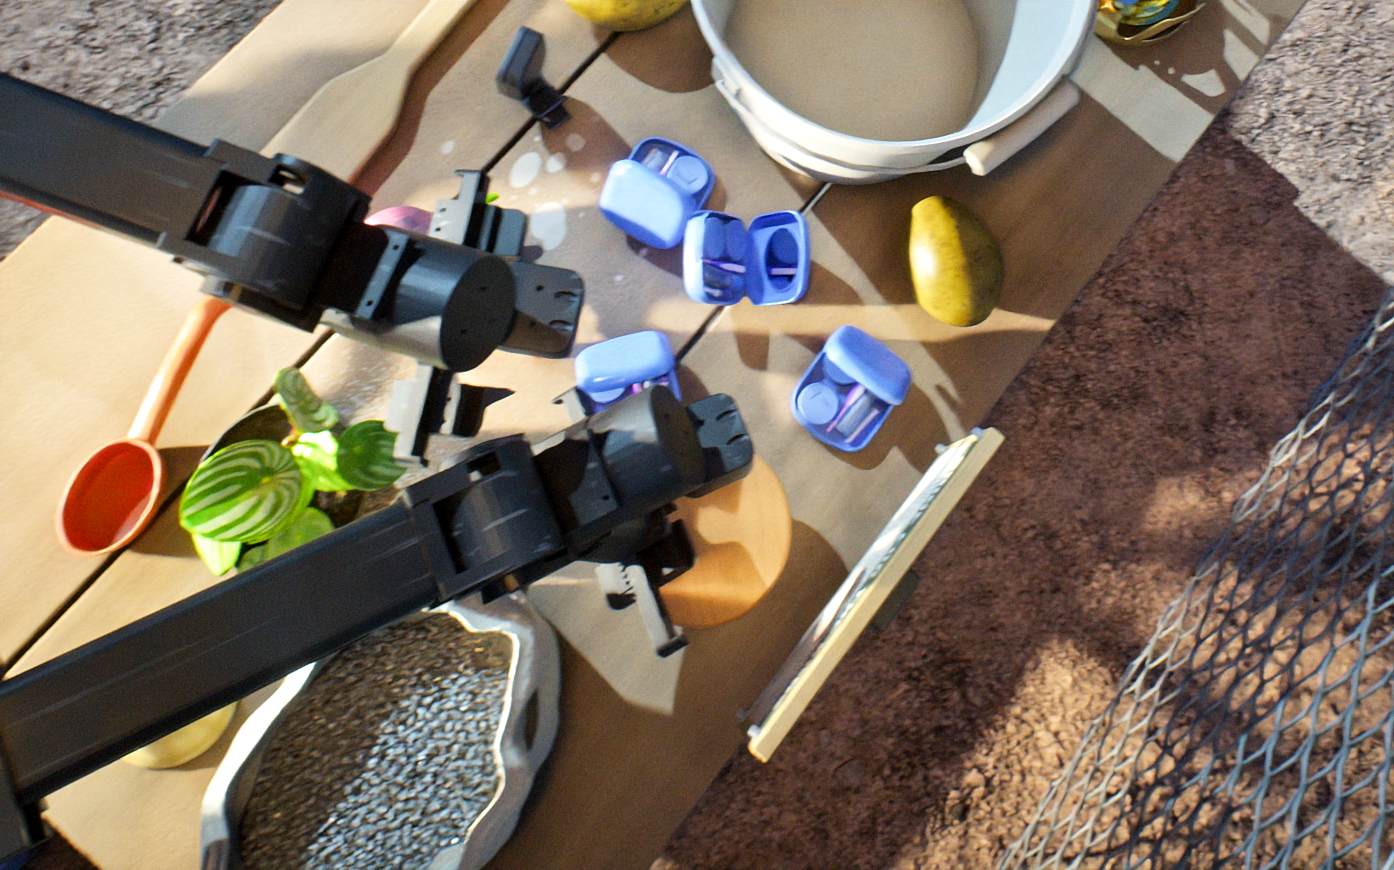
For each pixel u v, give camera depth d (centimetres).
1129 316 205.6
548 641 116.4
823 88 136.4
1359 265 210.8
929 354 131.5
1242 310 207.5
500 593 91.9
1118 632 194.9
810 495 127.4
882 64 137.6
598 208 131.8
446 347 90.7
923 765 188.5
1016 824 188.0
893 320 132.0
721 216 129.9
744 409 128.7
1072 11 115.8
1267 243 210.4
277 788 105.2
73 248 126.7
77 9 201.8
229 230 87.3
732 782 185.8
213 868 99.9
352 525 90.0
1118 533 198.0
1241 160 213.2
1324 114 216.3
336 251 92.5
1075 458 199.9
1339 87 217.7
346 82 130.8
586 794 120.1
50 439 122.8
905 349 131.4
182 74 201.0
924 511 110.0
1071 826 169.6
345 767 106.3
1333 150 215.0
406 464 101.6
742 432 105.8
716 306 130.7
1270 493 201.5
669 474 97.3
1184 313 206.6
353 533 89.6
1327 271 210.3
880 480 128.4
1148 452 201.1
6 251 193.2
